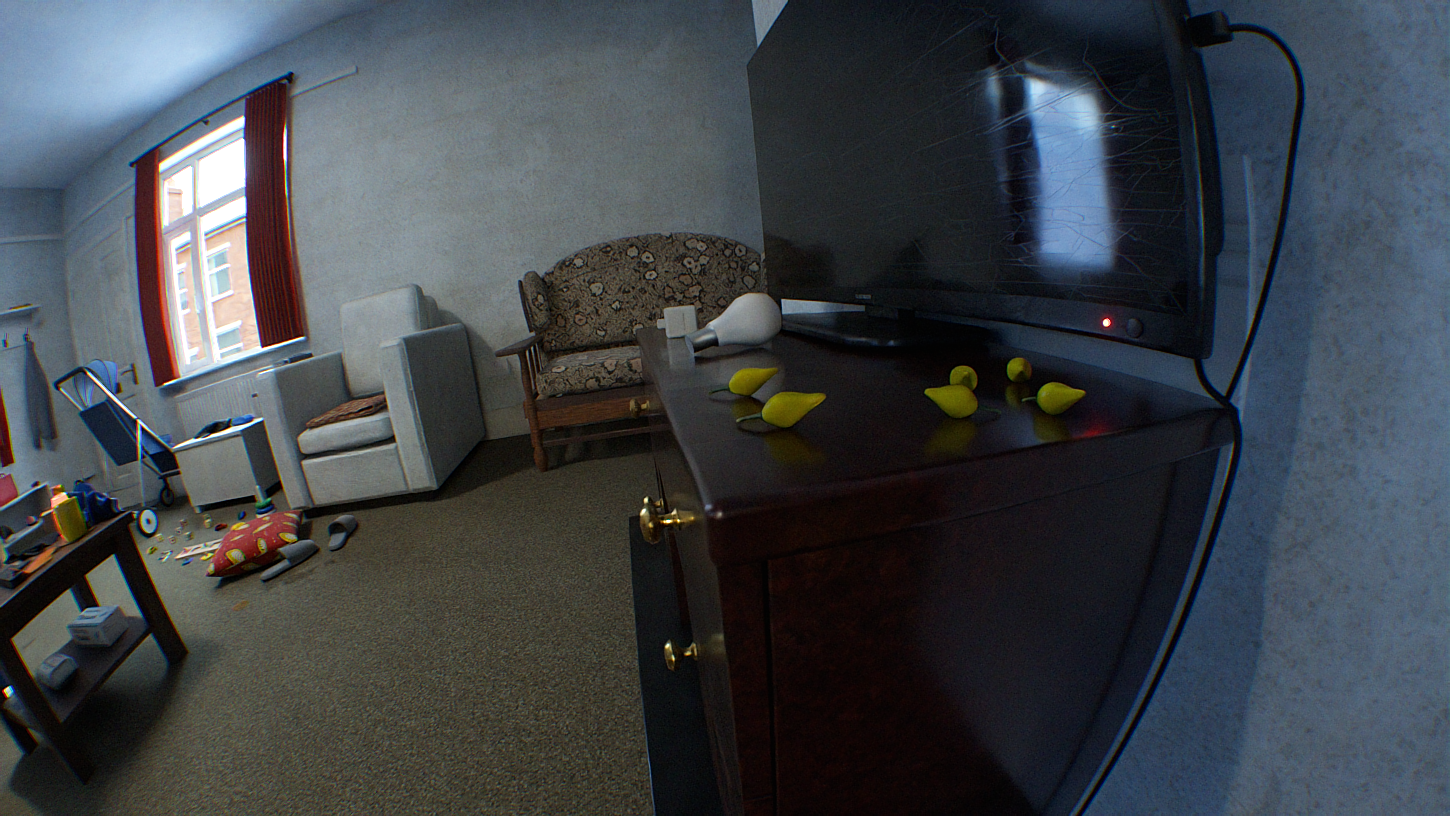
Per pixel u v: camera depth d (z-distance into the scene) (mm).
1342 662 152
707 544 184
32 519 1235
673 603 1092
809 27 560
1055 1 203
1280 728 196
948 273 431
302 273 2199
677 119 2365
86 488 1827
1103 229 247
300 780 615
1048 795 351
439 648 1020
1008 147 308
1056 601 248
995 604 236
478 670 952
